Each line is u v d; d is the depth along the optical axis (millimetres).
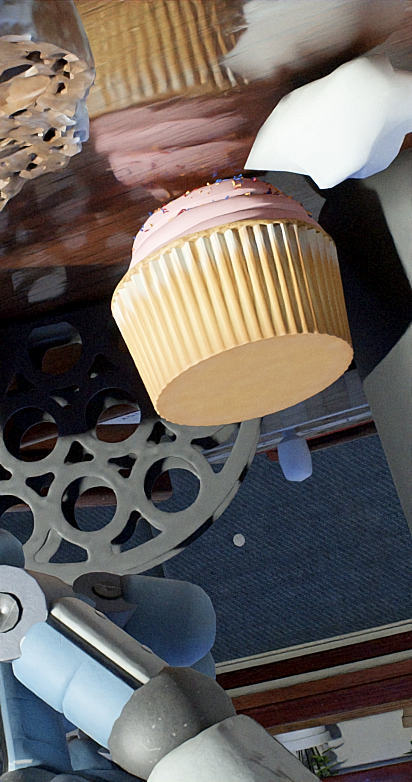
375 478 2316
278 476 2380
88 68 268
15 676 237
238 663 2509
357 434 968
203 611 265
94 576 267
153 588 265
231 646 2439
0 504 559
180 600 264
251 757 210
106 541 517
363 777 2203
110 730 219
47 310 527
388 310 428
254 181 417
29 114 291
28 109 287
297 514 2373
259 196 410
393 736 2386
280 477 2379
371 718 2404
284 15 313
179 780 209
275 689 2261
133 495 519
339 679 2216
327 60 346
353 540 2339
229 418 433
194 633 263
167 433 561
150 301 403
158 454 521
